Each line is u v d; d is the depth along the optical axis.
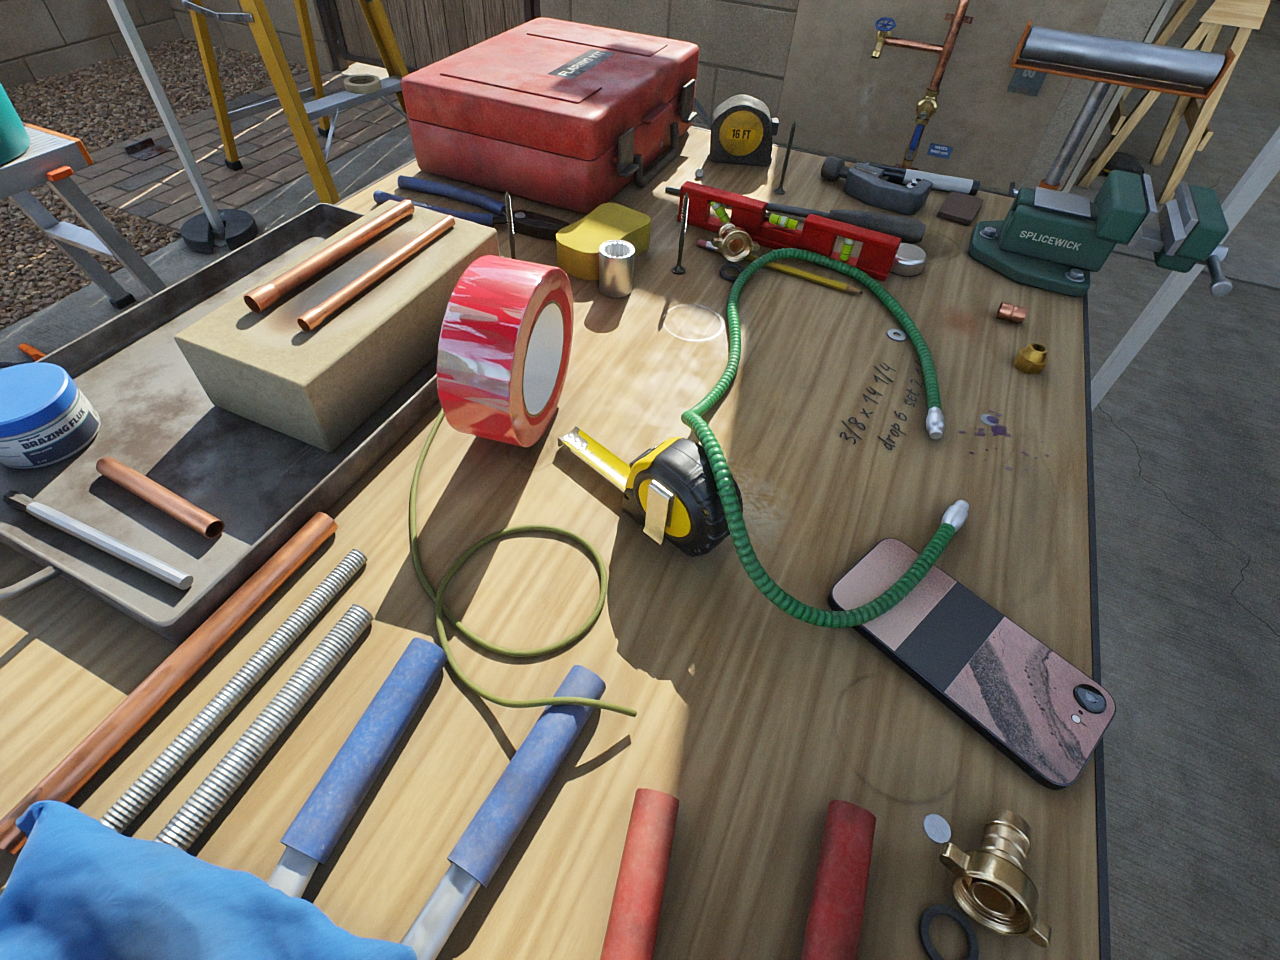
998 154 2.169
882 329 0.587
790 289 0.627
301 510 0.400
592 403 0.506
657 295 0.611
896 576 0.397
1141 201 0.590
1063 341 0.585
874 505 0.446
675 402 0.510
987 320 0.603
